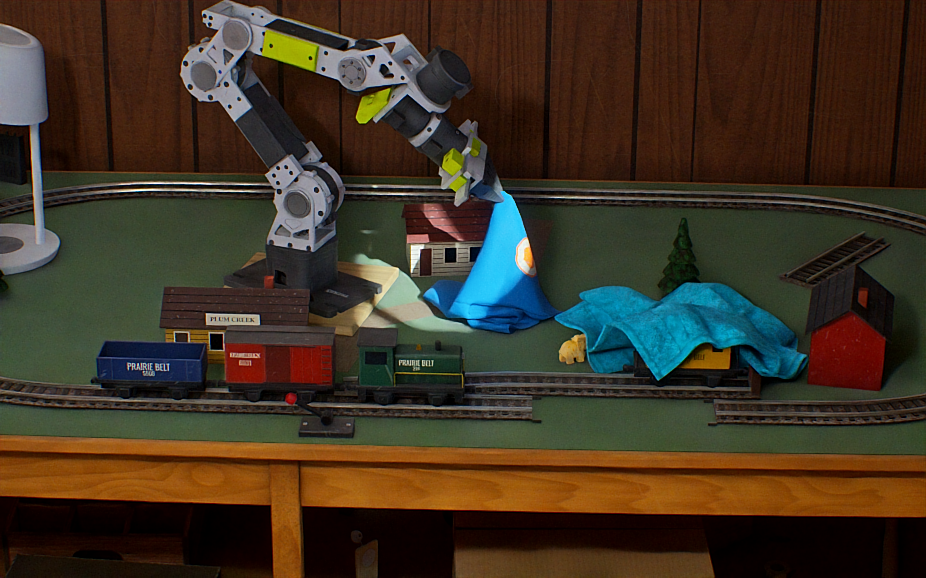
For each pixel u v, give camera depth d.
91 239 3.195
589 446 2.559
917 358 2.814
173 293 2.771
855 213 3.330
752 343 2.641
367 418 2.624
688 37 3.401
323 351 2.596
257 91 2.904
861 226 3.290
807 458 2.536
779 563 3.075
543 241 3.208
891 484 2.593
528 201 3.360
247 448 2.549
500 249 2.887
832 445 2.566
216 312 2.755
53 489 2.627
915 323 2.927
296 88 3.453
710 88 3.434
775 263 3.136
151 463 2.608
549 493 2.609
